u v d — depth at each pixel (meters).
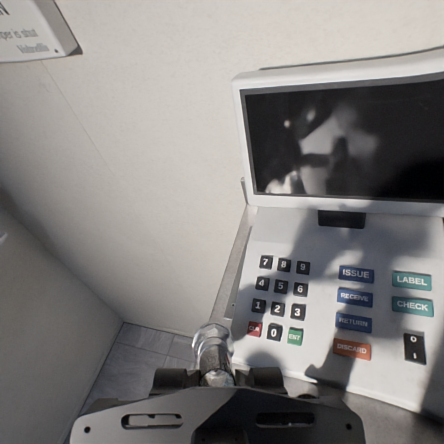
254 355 0.391
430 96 0.295
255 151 0.391
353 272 0.398
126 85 0.499
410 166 0.341
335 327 0.379
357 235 0.429
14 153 0.733
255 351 0.393
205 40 0.409
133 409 0.166
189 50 0.426
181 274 0.971
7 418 1.061
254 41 0.393
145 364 1.389
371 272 0.392
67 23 0.448
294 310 0.397
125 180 0.688
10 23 0.437
